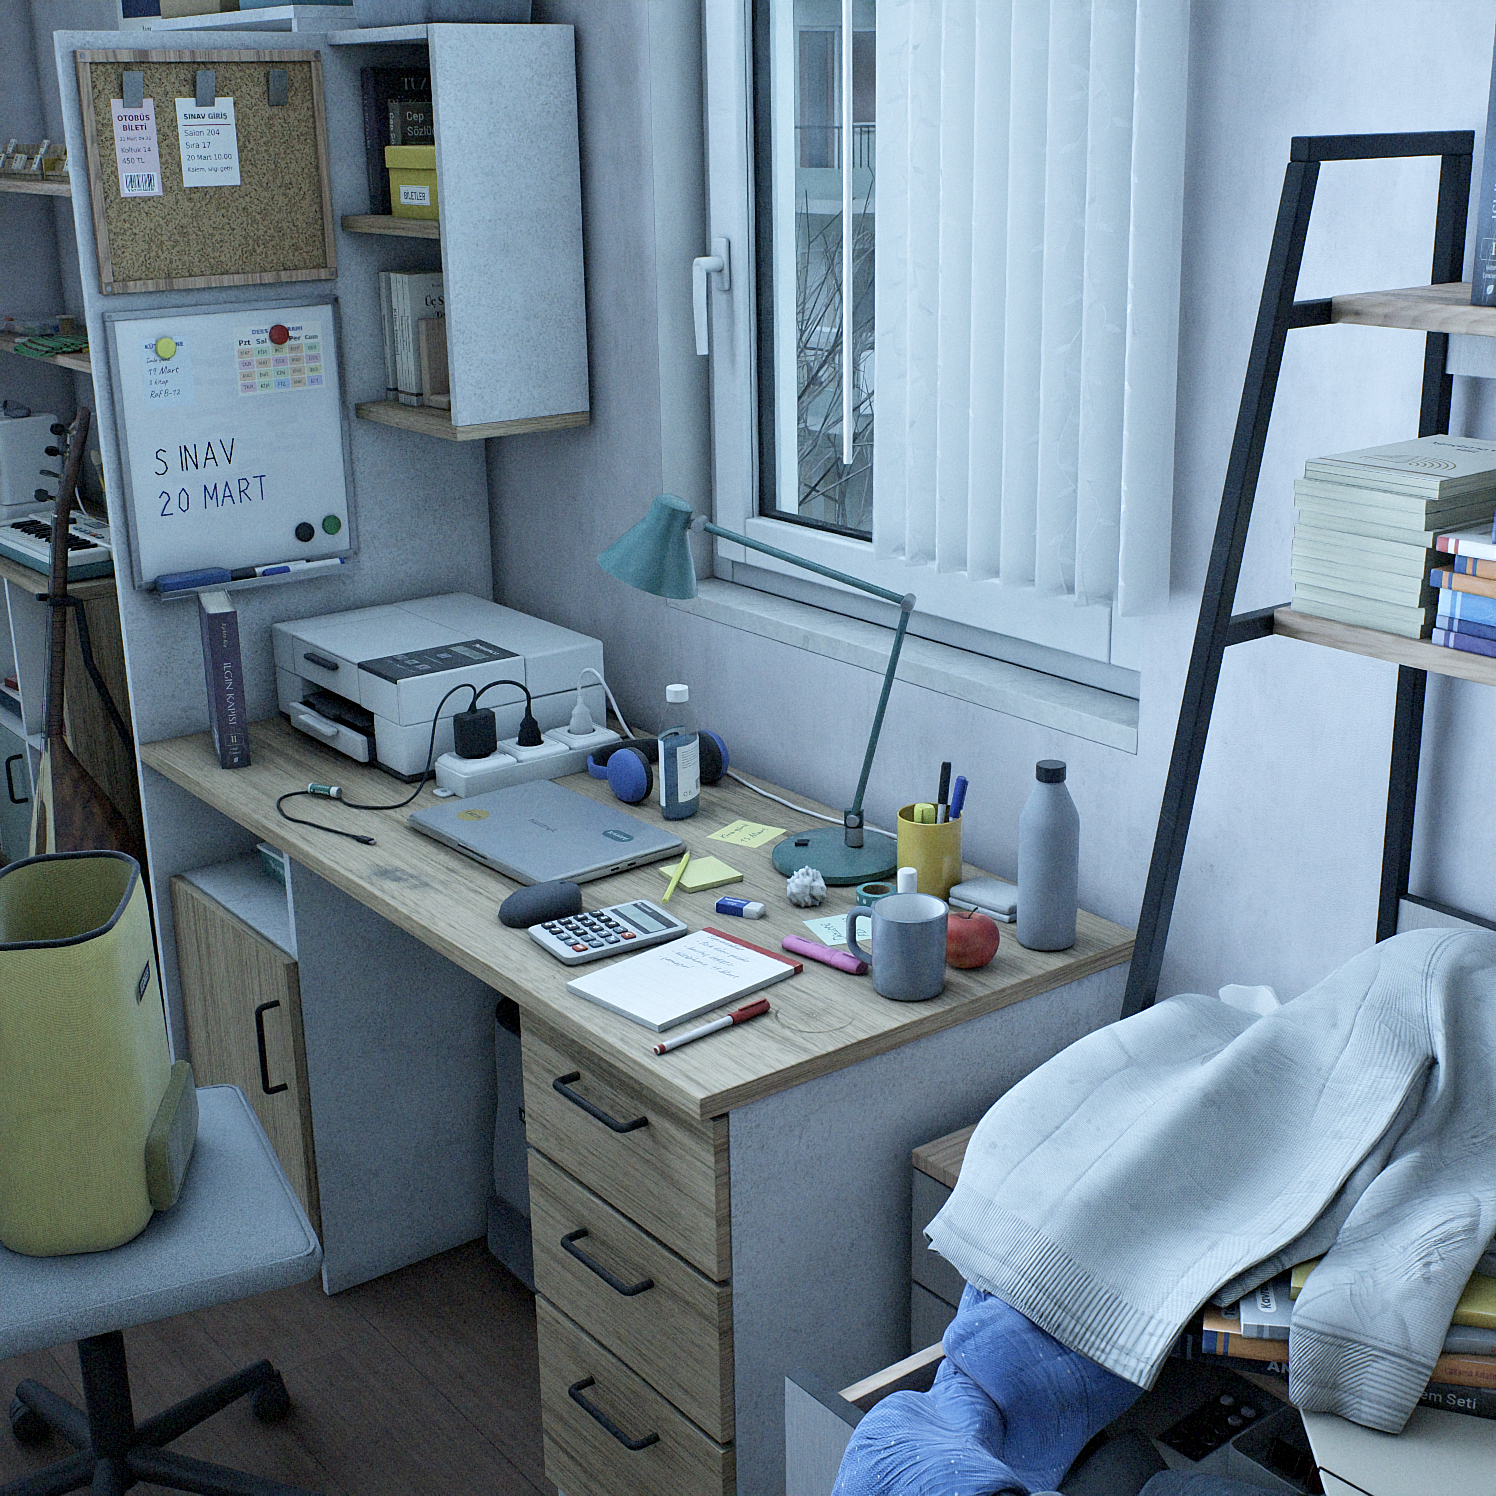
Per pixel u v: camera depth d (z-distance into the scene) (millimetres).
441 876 2474
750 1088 1949
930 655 2547
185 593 2938
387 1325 2861
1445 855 1942
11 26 4536
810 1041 2025
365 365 3090
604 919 2294
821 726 2701
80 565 4005
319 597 3134
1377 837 2002
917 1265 2105
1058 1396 1499
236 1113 2506
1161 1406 1687
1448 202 1764
